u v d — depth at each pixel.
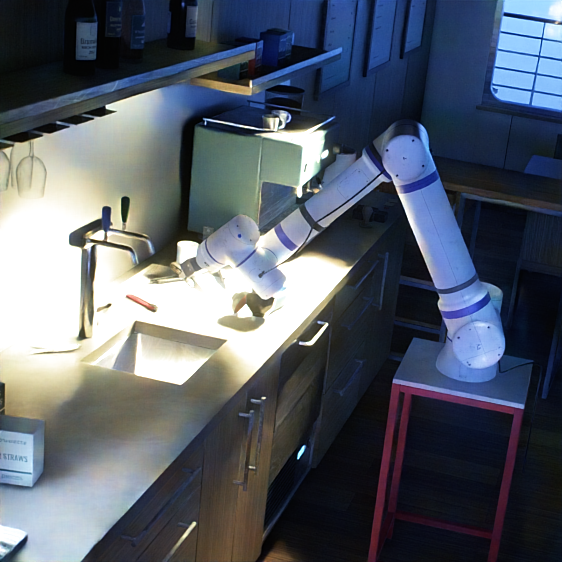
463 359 3.248
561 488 4.526
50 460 2.484
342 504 4.183
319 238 4.285
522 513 4.298
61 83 2.697
